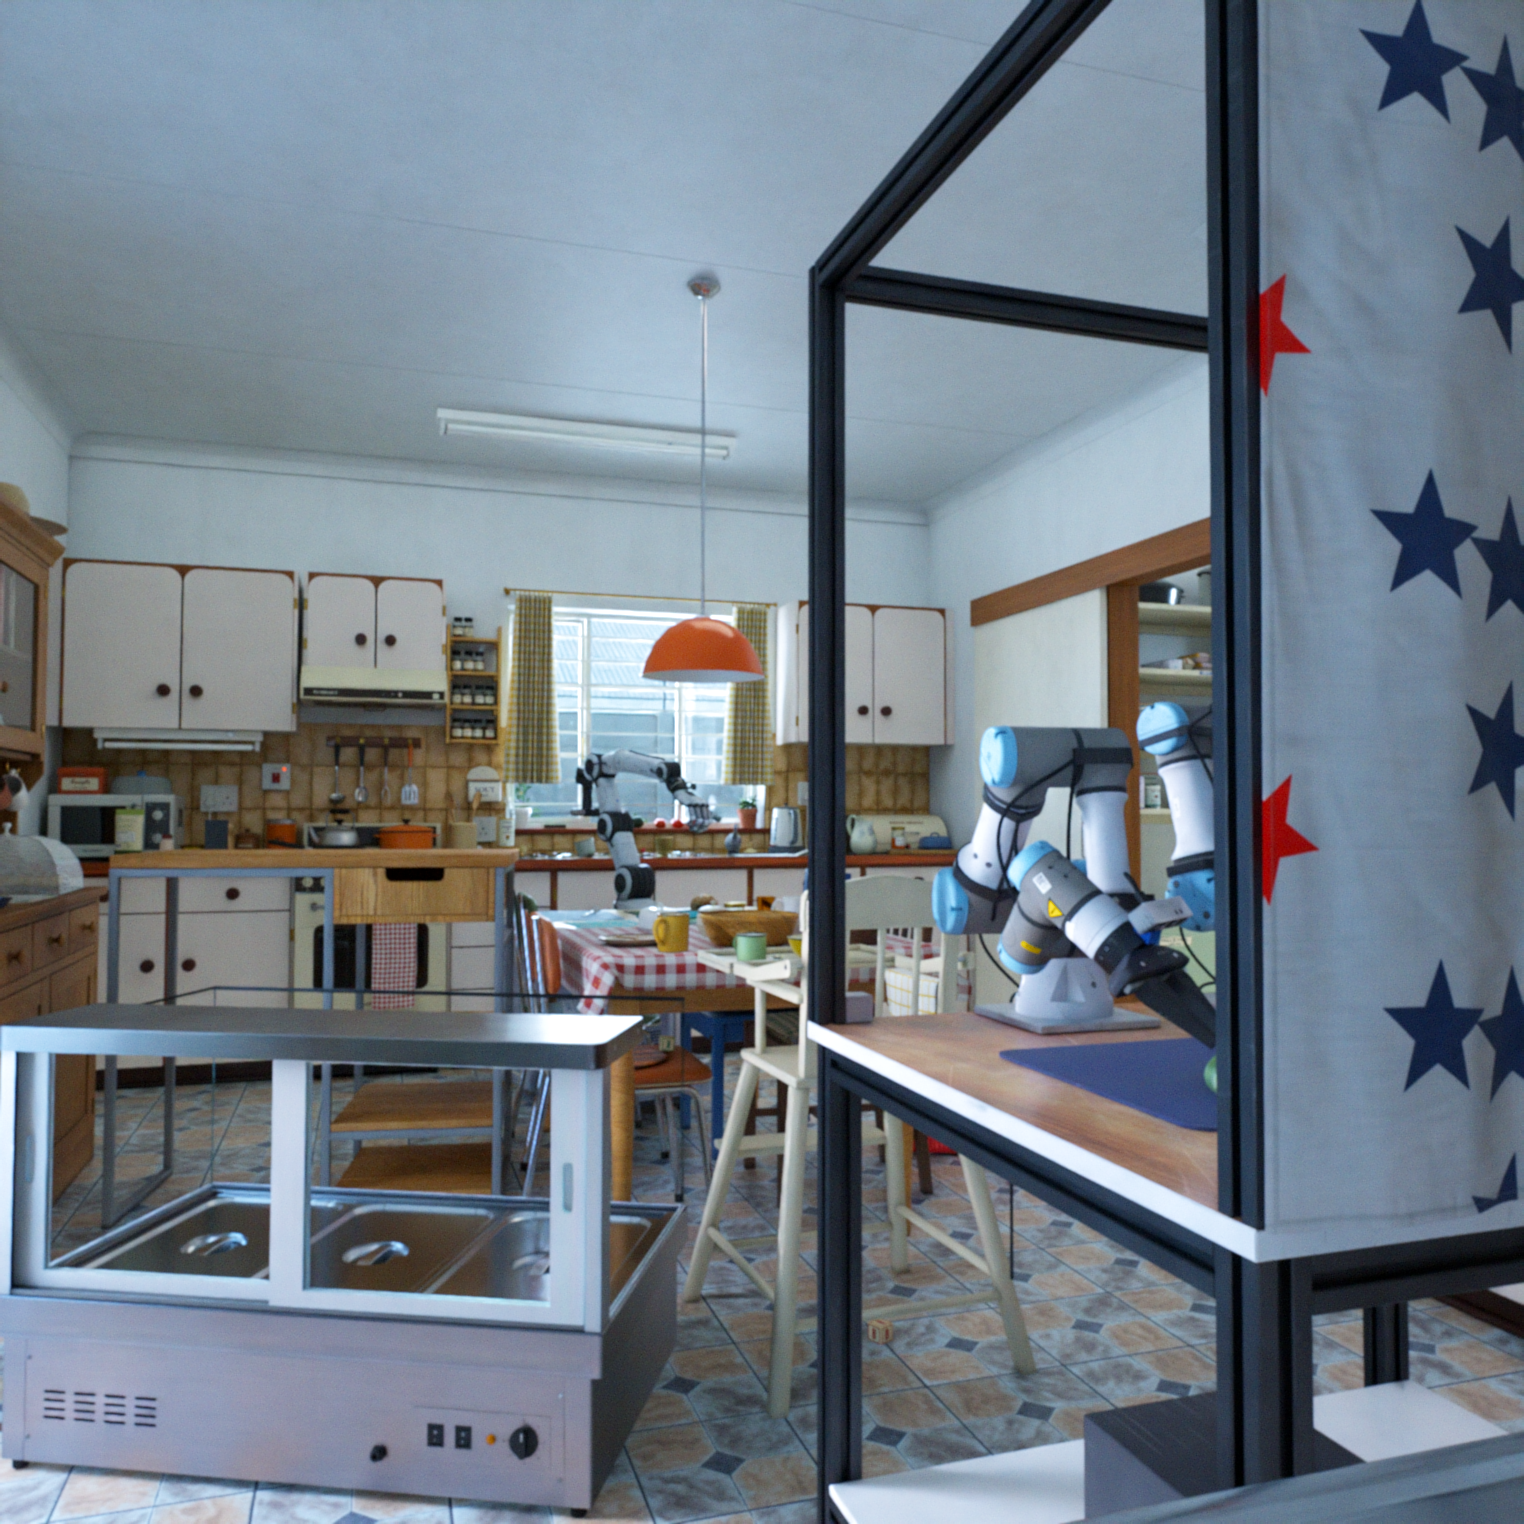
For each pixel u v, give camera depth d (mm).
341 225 3448
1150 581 4942
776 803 6326
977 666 5982
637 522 6159
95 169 3150
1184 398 4555
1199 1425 1318
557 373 4608
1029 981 1650
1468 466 880
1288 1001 828
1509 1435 577
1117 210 3354
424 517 5842
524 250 3599
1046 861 1379
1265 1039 823
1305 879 836
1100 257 3638
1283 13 853
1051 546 5438
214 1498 1979
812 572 1670
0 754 3527
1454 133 887
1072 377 4641
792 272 3743
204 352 4404
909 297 1702
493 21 2557
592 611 6136
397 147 3043
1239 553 854
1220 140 881
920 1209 3427
